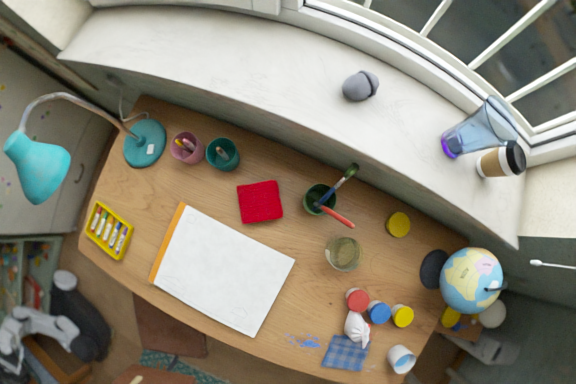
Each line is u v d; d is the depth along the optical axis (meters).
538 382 0.446
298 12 0.335
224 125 0.588
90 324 1.083
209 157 0.530
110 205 0.573
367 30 0.331
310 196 0.553
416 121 0.364
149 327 0.852
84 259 1.277
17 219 0.711
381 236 0.572
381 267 0.567
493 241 0.475
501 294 1.129
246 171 0.580
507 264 0.582
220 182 0.578
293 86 0.366
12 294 0.804
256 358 1.250
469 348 0.843
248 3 0.324
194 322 0.556
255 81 0.366
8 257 0.853
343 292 0.563
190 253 0.551
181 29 0.375
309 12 0.332
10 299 0.817
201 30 0.374
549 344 0.525
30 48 0.335
